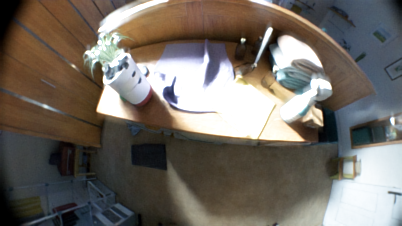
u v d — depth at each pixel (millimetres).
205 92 345
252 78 364
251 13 266
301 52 217
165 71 378
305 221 614
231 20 329
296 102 233
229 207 863
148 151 1038
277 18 244
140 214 774
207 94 343
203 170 1005
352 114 681
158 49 431
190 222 793
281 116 315
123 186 890
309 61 212
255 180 953
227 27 372
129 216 640
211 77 362
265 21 283
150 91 323
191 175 989
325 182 790
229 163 1023
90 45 527
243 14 282
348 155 654
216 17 324
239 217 807
